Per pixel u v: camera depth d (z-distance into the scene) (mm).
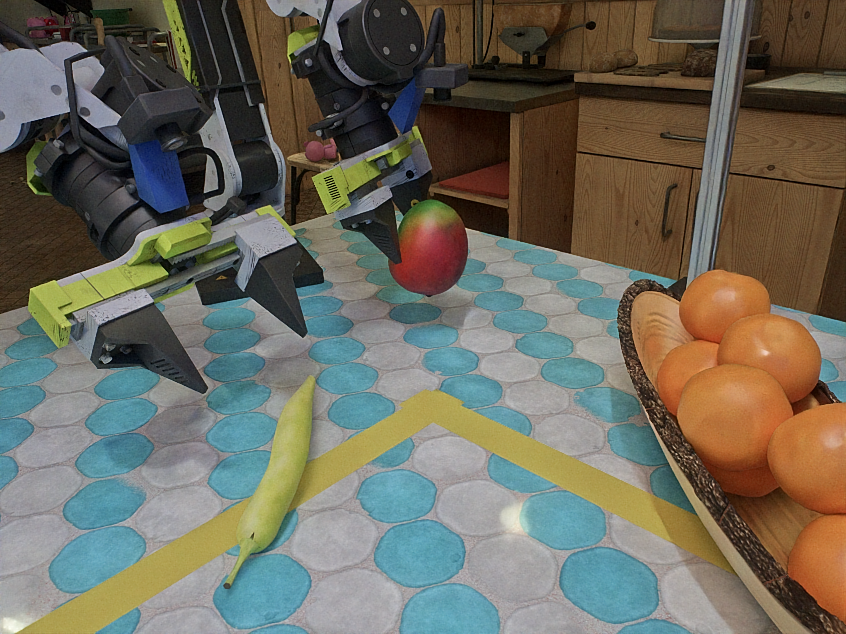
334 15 554
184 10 709
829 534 320
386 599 390
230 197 754
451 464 498
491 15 2719
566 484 473
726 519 340
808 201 1639
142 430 553
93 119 440
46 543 441
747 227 1760
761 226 1735
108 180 456
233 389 605
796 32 2004
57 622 384
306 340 686
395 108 596
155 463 513
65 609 392
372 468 497
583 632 365
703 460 390
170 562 421
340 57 557
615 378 598
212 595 397
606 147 1966
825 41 1961
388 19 540
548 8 2350
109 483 493
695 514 442
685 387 394
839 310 1884
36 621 385
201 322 734
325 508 461
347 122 595
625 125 1903
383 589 396
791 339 416
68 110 436
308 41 596
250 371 633
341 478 488
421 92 597
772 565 314
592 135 1984
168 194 443
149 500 475
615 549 417
